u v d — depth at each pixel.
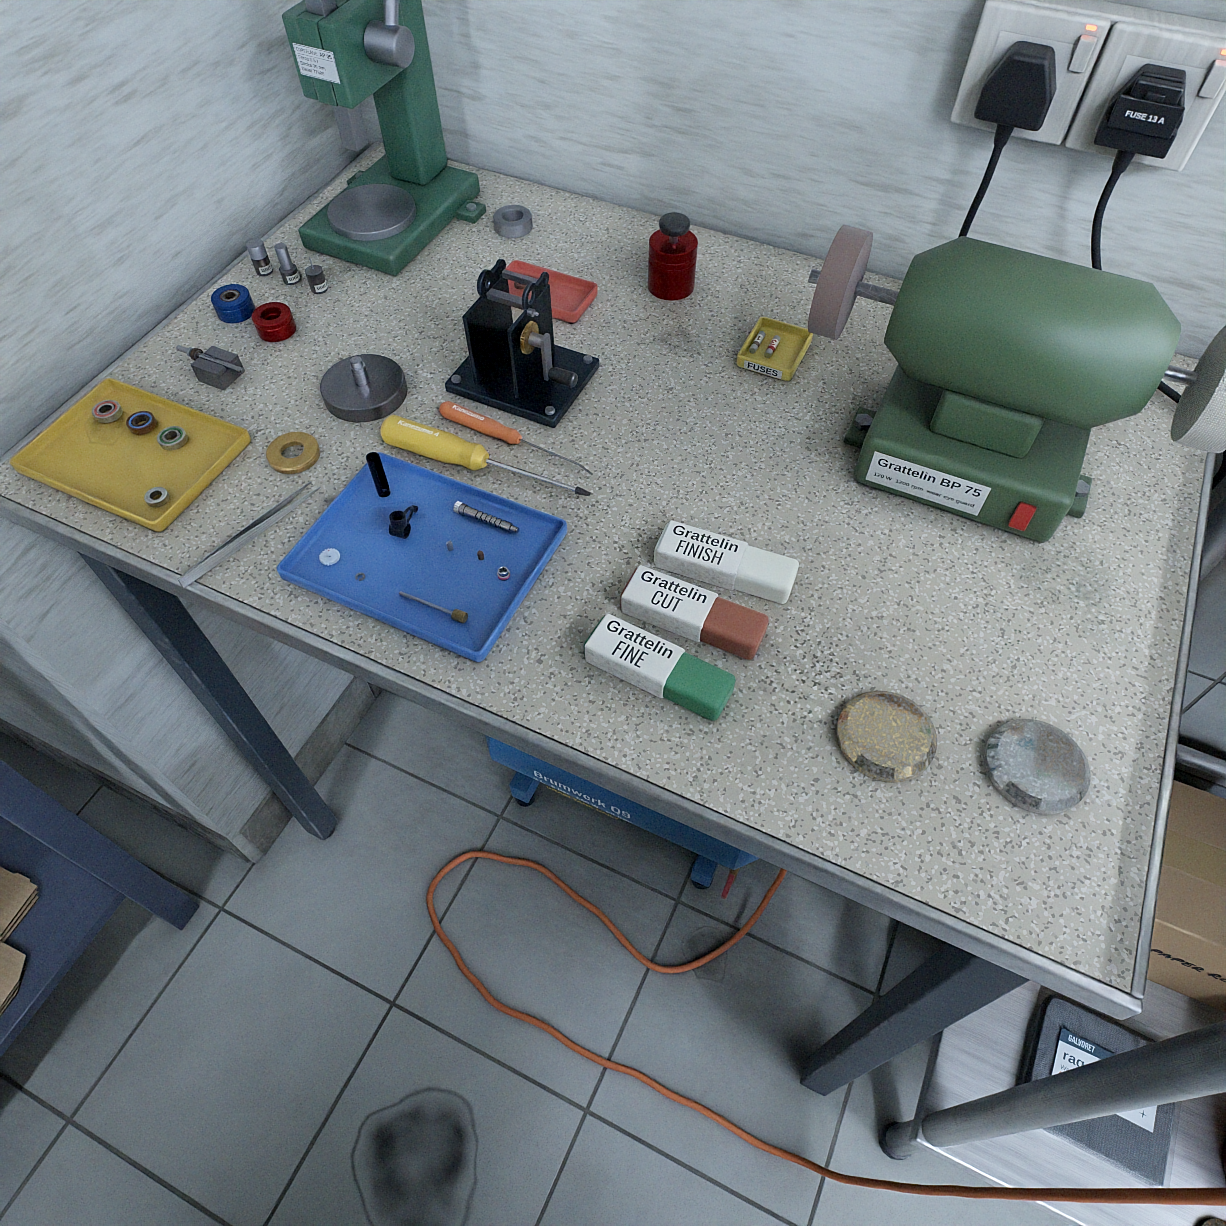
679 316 0.802
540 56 0.826
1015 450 0.626
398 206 0.852
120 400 0.741
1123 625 0.611
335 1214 1.086
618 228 0.880
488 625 0.611
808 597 0.626
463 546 0.651
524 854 1.339
